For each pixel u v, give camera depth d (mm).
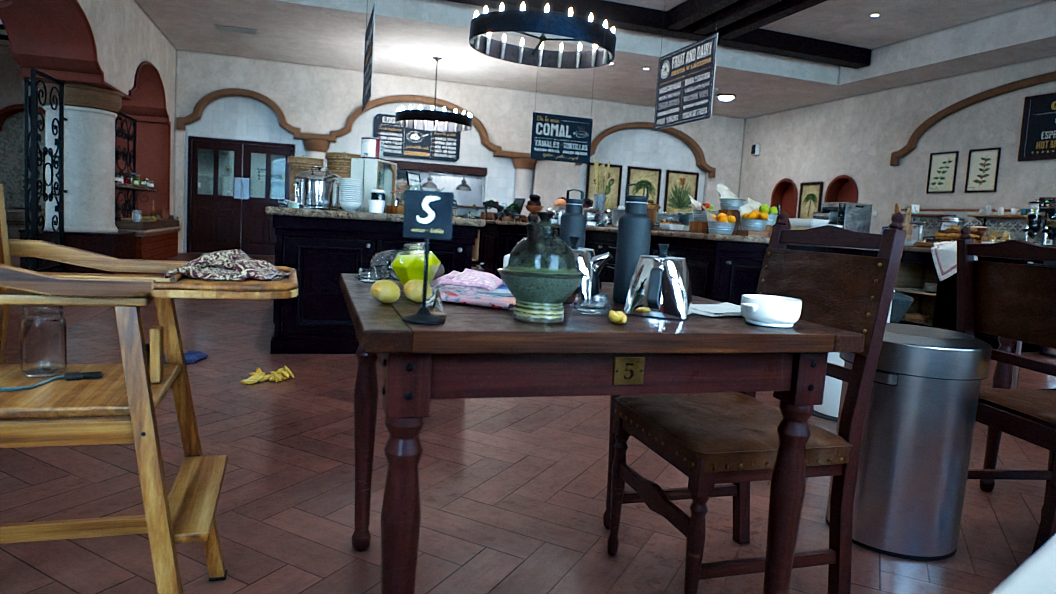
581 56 6399
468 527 1997
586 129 10556
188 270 1270
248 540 1828
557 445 2794
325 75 12391
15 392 1172
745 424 1633
